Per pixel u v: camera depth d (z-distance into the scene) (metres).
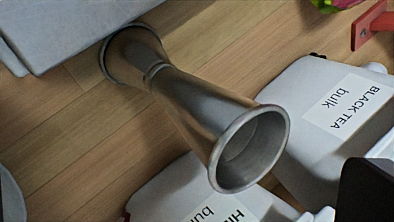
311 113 0.282
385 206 0.054
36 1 0.134
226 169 0.164
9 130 0.202
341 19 0.355
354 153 0.243
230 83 0.300
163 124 0.276
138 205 0.280
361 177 0.061
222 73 0.288
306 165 0.273
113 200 0.285
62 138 0.227
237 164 0.168
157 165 0.297
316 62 0.324
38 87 0.200
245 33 0.281
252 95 0.328
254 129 0.170
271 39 0.304
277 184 0.462
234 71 0.296
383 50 0.451
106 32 0.158
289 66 0.337
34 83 0.197
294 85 0.314
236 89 0.309
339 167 0.245
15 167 0.217
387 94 0.266
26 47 0.140
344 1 0.266
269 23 0.292
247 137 0.173
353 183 0.064
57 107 0.213
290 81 0.319
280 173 0.365
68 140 0.230
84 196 0.264
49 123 0.216
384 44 0.444
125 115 0.248
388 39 0.444
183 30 0.242
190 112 0.154
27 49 0.141
